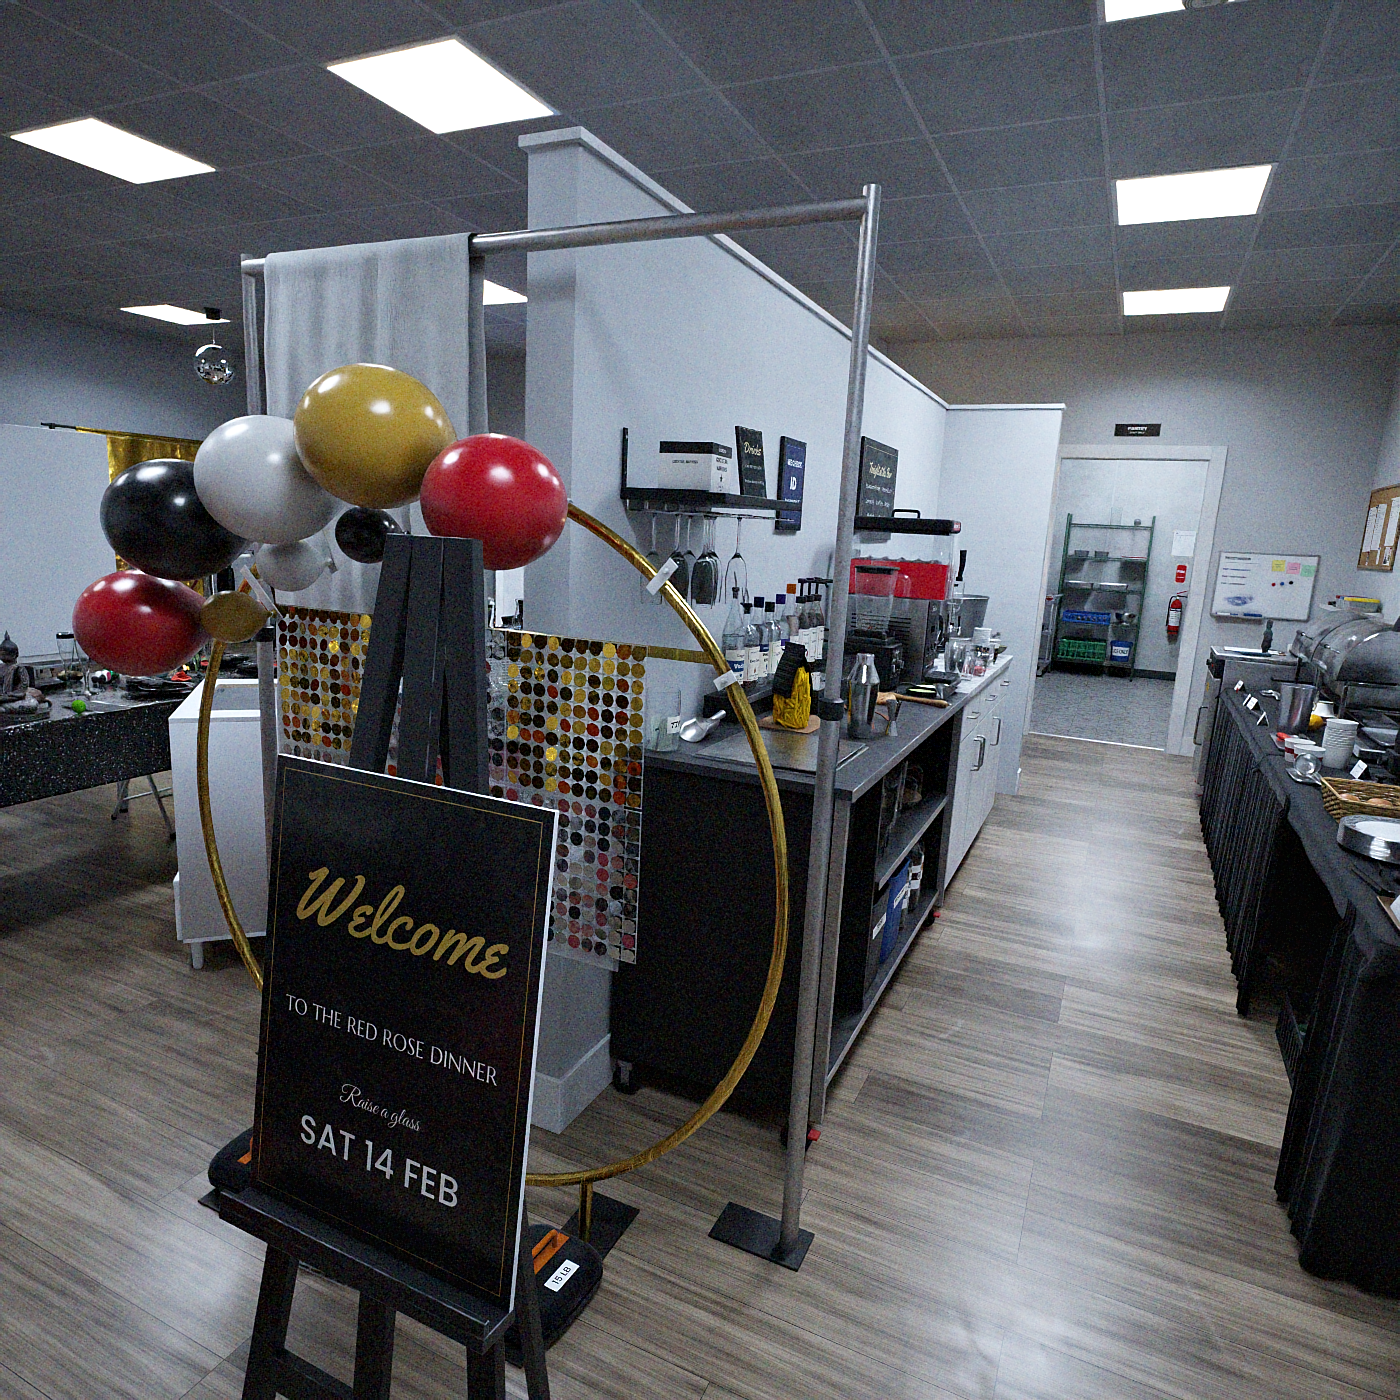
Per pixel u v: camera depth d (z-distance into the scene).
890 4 2.601
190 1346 1.616
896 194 4.040
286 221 4.867
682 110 3.330
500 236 1.805
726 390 2.567
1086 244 4.578
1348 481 6.041
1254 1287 1.866
